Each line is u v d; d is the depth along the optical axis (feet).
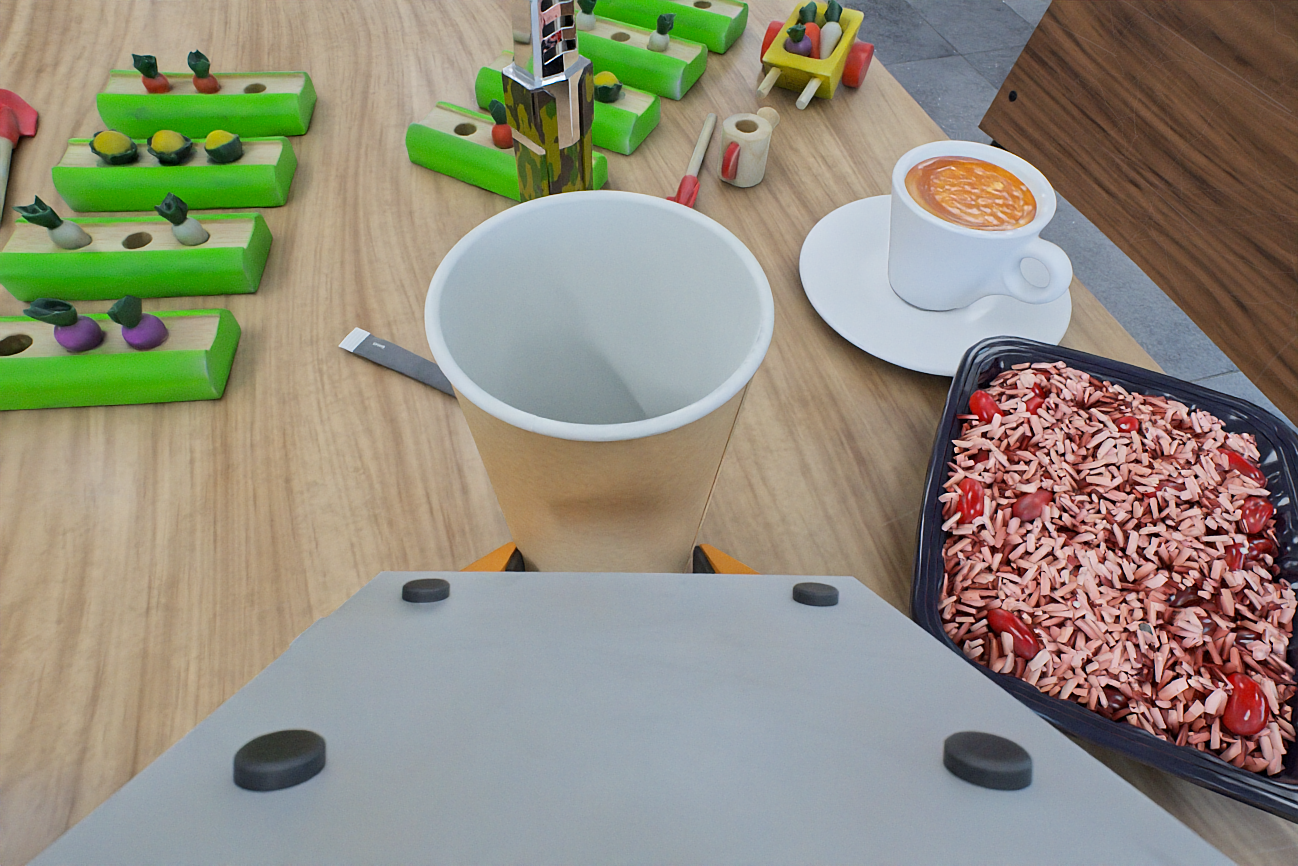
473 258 0.558
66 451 0.967
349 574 0.874
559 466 0.492
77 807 0.731
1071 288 1.188
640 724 0.206
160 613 0.842
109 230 1.132
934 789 0.177
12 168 1.302
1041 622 0.741
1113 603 0.750
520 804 0.166
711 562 0.670
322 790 0.170
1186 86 1.658
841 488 0.958
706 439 0.509
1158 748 0.675
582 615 0.302
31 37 1.539
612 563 0.627
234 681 0.799
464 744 0.193
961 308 1.123
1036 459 0.832
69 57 1.511
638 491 0.523
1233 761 0.709
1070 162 1.914
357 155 1.356
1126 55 1.754
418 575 0.360
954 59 6.453
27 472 0.947
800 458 0.984
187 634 0.828
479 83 1.417
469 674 0.239
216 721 0.203
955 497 0.806
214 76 1.355
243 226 1.145
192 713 0.779
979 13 6.952
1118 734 0.681
